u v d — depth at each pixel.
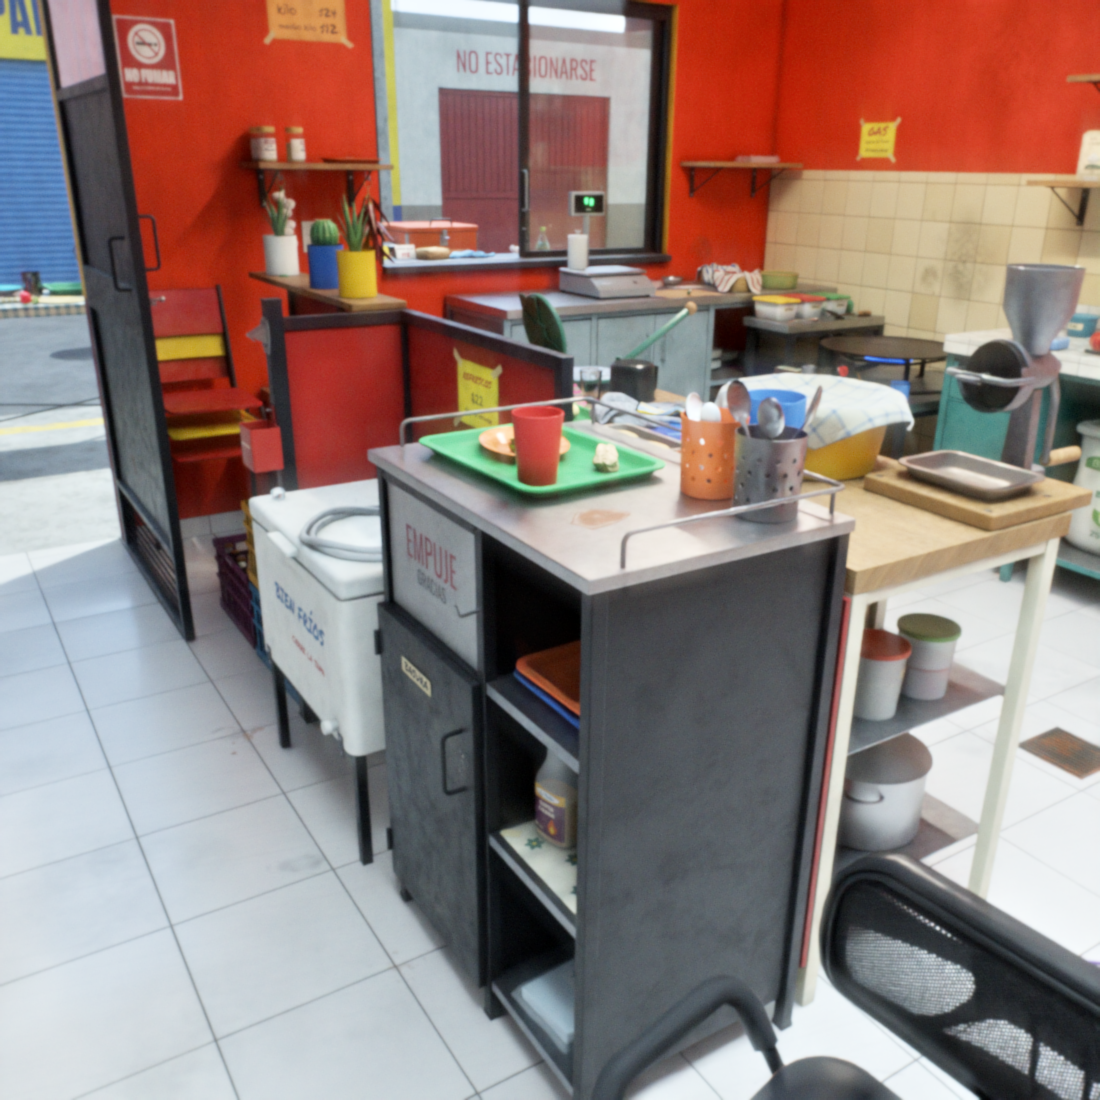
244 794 2.504
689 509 1.518
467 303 4.291
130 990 1.909
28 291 5.122
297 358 2.518
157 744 2.713
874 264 4.769
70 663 3.141
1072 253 3.958
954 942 0.944
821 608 1.540
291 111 3.890
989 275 4.277
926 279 4.543
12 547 4.063
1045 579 1.874
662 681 1.405
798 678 1.563
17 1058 1.762
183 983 1.927
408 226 5.801
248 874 2.224
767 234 5.314
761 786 1.599
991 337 3.799
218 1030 1.824
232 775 2.580
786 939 1.773
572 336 4.252
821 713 1.604
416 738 1.851
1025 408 1.916
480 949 1.797
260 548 2.451
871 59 4.576
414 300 4.396
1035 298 1.797
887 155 4.597
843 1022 1.861
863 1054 1.795
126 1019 1.845
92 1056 1.769
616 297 4.452
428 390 2.599
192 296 3.865
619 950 1.538
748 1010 1.178
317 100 3.928
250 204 3.916
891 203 4.625
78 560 3.943
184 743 2.719
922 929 0.968
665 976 1.620
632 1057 1.112
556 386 2.044
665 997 1.638
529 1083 1.729
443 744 1.655
